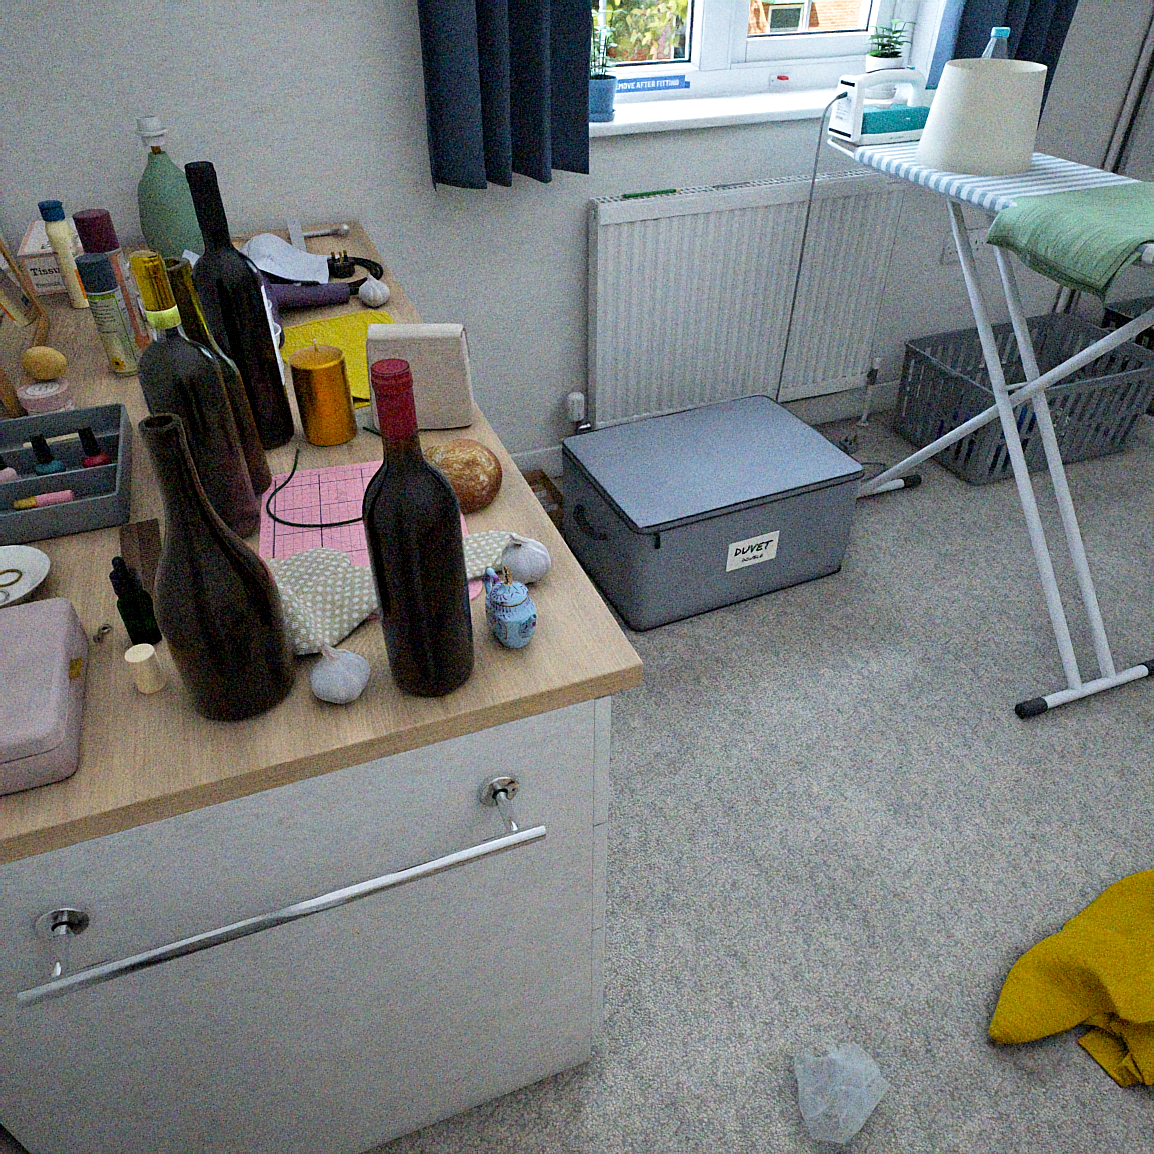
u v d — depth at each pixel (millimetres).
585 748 833
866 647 1917
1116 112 2485
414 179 1917
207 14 1625
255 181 1809
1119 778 1628
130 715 745
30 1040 786
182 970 806
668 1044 1253
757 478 1929
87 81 1617
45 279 1539
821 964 1346
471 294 2111
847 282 2367
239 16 1643
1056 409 2362
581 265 2169
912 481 2422
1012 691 1808
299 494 1018
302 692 766
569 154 1919
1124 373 2368
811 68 2300
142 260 773
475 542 927
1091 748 1686
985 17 2024
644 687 1822
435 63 1719
